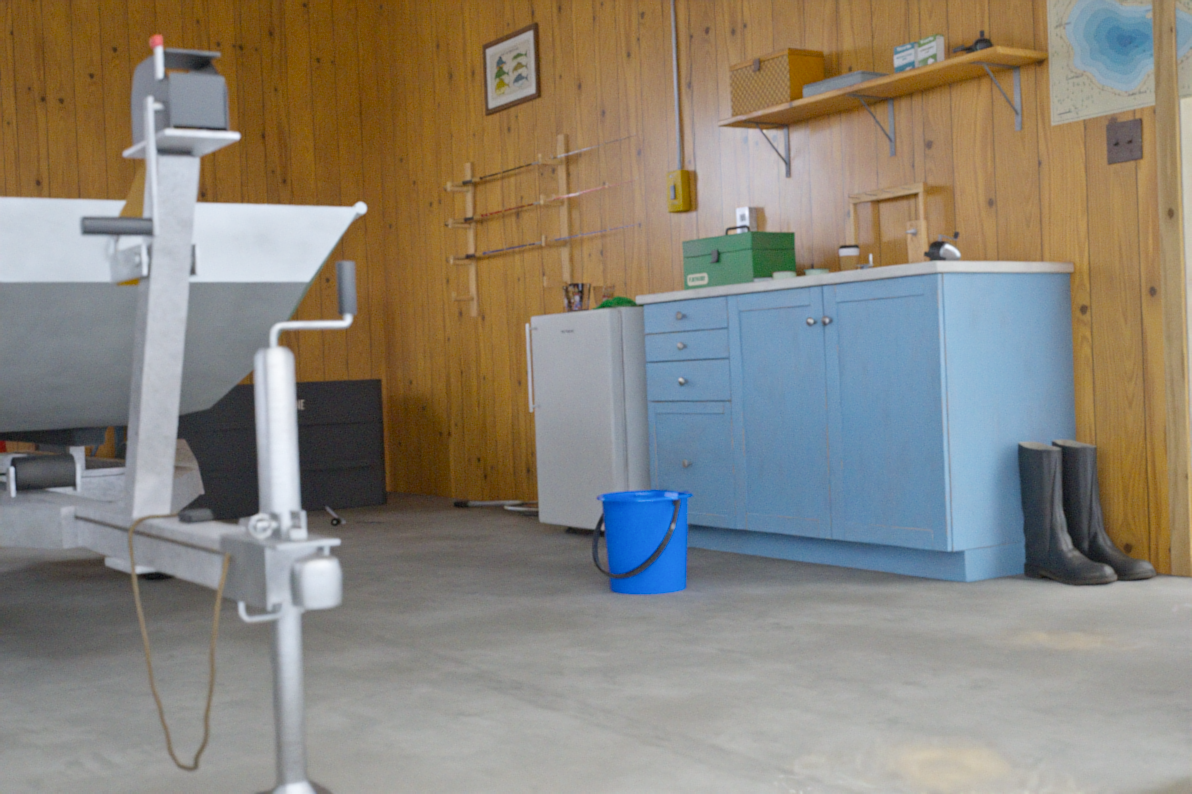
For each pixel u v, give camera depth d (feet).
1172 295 13.083
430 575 15.231
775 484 15.137
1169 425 13.165
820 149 16.937
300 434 23.357
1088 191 13.849
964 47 14.391
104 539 8.391
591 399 17.713
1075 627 10.888
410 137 25.795
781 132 17.497
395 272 26.536
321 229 9.135
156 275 7.514
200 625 12.616
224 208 8.802
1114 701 8.536
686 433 16.390
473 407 24.267
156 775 7.758
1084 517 13.380
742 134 18.110
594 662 10.307
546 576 14.800
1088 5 13.755
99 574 16.444
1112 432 13.738
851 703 8.753
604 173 20.711
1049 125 14.196
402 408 26.533
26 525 9.007
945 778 7.110
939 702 8.687
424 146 25.356
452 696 9.392
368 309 26.908
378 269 27.023
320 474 23.534
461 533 19.227
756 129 17.882
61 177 23.993
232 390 22.763
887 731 8.057
